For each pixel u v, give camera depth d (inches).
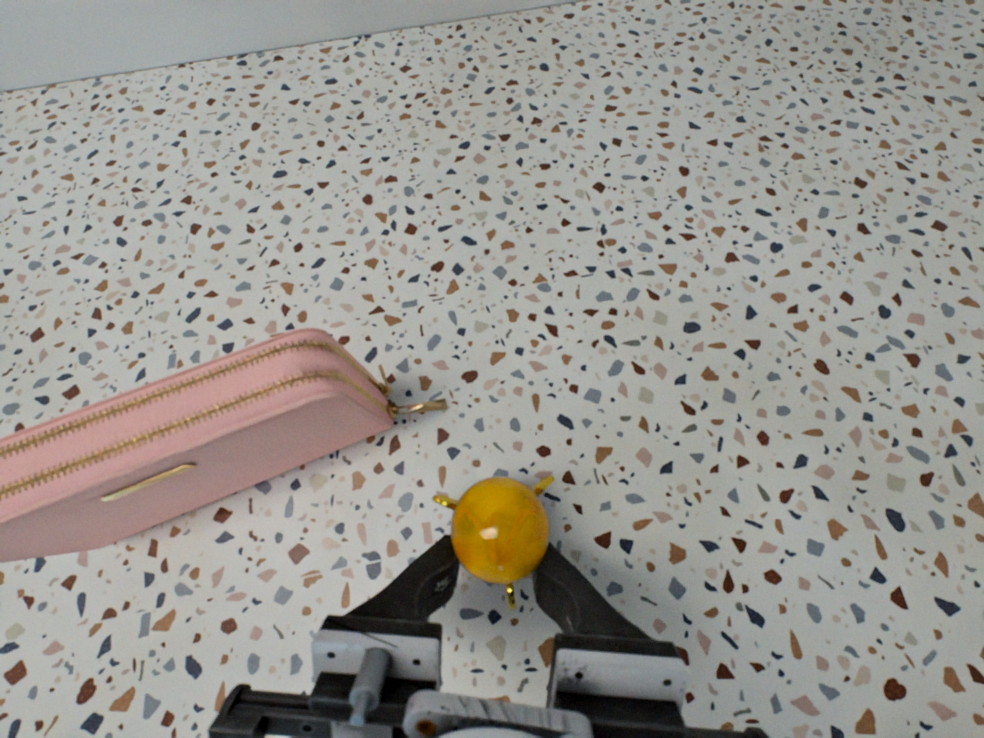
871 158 12.35
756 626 7.95
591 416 9.61
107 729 7.64
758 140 12.77
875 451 9.12
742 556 8.41
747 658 7.76
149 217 12.33
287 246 11.76
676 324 10.45
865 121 12.94
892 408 9.47
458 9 15.20
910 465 8.98
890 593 8.09
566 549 8.56
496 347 10.36
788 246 11.24
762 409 9.55
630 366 10.06
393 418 9.28
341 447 8.97
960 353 9.93
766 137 12.80
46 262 11.80
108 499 5.96
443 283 11.13
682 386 9.82
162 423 5.68
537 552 6.13
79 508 6.01
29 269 11.73
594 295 10.84
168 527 8.96
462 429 9.59
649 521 8.71
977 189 11.79
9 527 5.60
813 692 7.53
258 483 9.26
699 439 9.34
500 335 10.48
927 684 7.53
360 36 15.37
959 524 8.51
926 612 7.95
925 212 11.54
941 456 9.04
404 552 8.63
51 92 14.68
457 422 9.66
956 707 7.39
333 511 8.98
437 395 9.92
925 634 7.82
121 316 11.04
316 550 8.70
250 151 13.25
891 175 12.08
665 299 10.73
